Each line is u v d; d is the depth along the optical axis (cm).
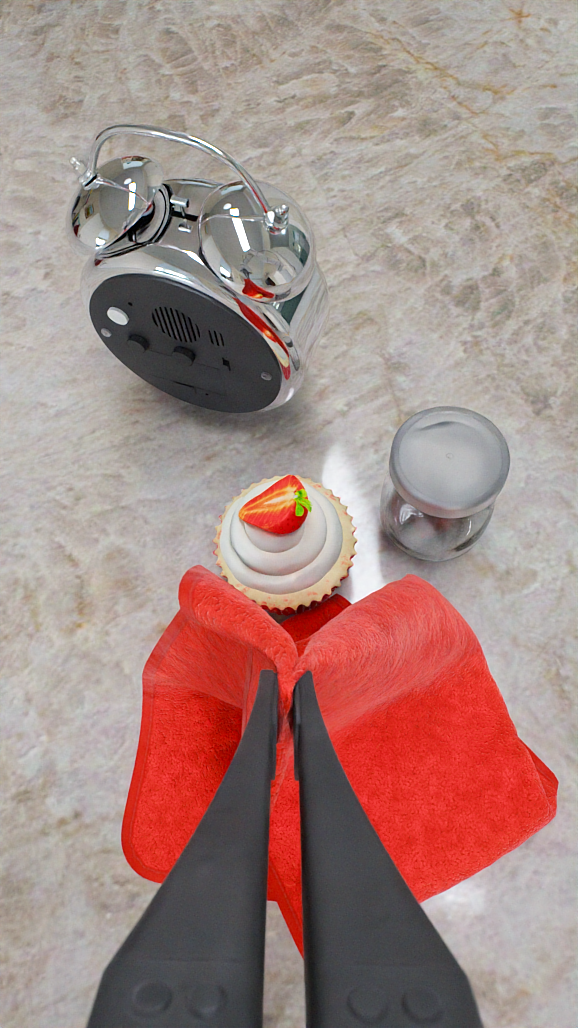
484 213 46.5
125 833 33.0
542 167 47.7
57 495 40.4
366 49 53.4
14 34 56.8
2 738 35.3
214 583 21.3
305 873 11.4
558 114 49.5
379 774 32.4
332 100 51.6
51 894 32.4
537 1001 29.7
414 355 42.5
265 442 40.9
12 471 41.3
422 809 31.7
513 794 31.0
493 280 44.3
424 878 30.6
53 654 36.8
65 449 41.6
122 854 32.9
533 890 31.2
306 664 18.7
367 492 39.2
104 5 57.5
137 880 32.4
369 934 9.7
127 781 34.1
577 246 44.9
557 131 48.8
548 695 34.3
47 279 46.8
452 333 43.0
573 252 44.7
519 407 40.7
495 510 38.3
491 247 45.3
